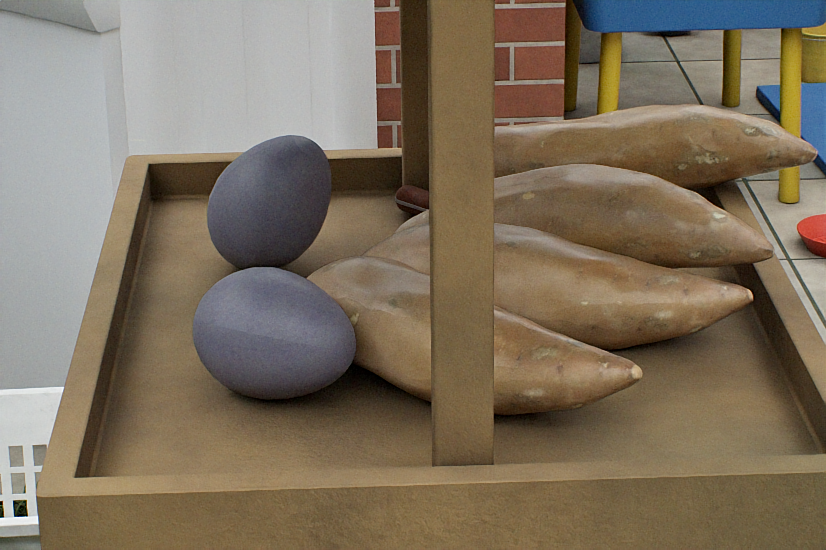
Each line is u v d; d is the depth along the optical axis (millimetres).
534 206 982
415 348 876
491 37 737
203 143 3045
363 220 1110
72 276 3036
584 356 853
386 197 1142
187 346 960
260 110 3132
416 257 952
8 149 3036
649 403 897
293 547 796
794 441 862
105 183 2917
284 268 1048
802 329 915
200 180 1144
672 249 951
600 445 861
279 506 789
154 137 2954
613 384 849
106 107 2863
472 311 779
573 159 1080
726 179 1077
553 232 976
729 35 4763
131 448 864
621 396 904
